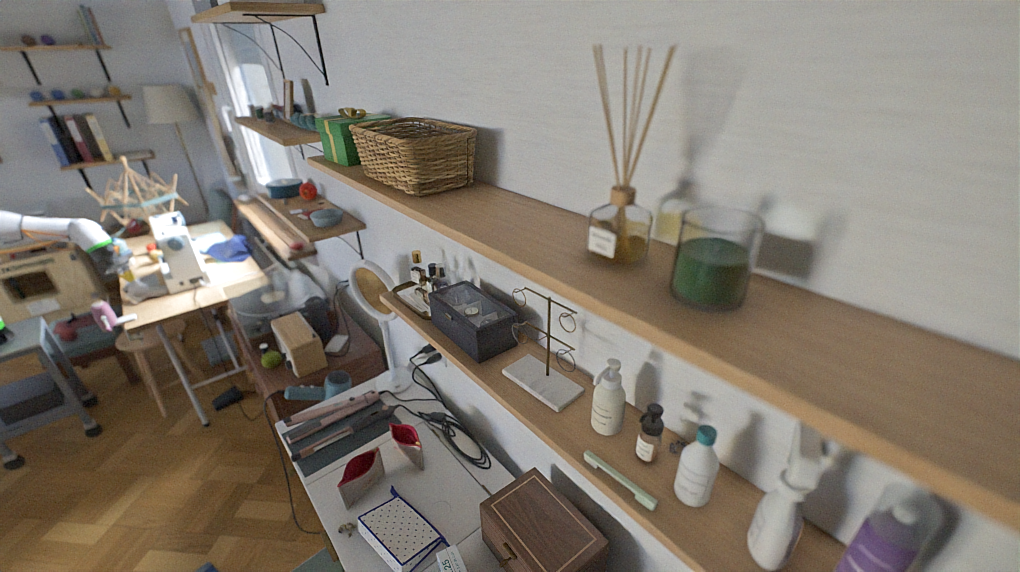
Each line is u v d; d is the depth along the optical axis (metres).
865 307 0.473
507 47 0.756
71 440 2.356
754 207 0.528
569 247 0.628
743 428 0.639
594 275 0.551
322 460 1.275
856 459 0.531
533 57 0.718
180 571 1.751
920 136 0.397
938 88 0.379
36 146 3.247
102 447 2.309
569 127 0.708
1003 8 0.338
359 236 1.673
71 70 3.220
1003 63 0.347
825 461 0.562
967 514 0.462
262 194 1.907
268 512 1.965
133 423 2.454
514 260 0.597
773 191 0.506
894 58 0.394
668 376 0.717
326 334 1.850
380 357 1.811
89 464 2.216
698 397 0.684
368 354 1.768
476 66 0.834
